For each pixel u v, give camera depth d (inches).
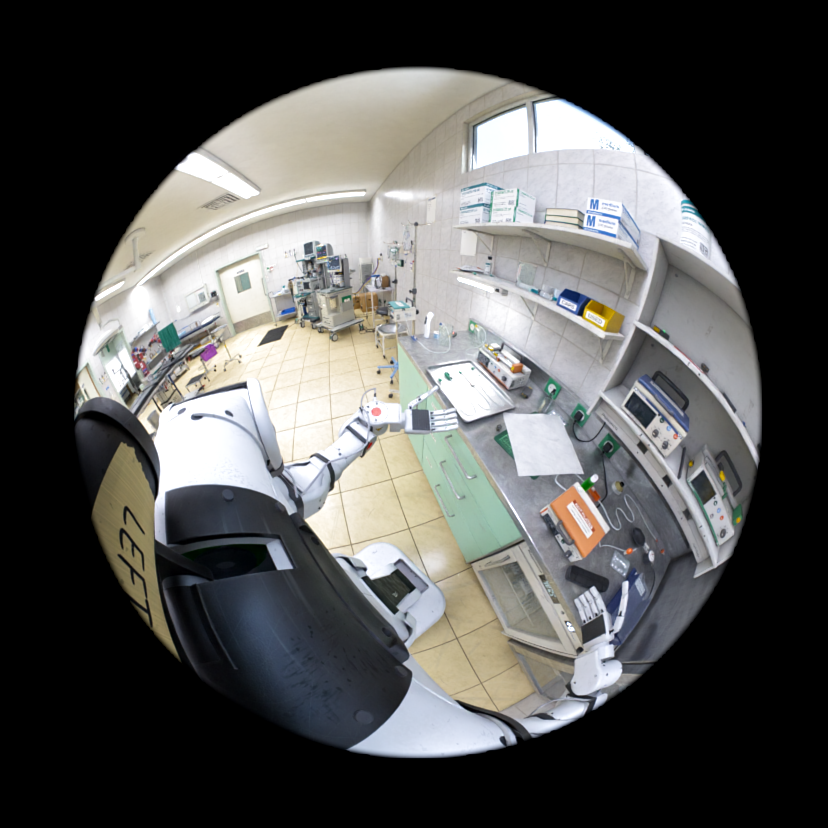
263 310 170.69
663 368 13.67
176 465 2.00
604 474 23.07
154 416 54.63
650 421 12.70
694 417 9.55
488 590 33.07
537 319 35.26
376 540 47.28
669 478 10.89
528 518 19.80
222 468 2.79
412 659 2.72
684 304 7.57
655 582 8.09
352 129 21.79
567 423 30.94
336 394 89.95
